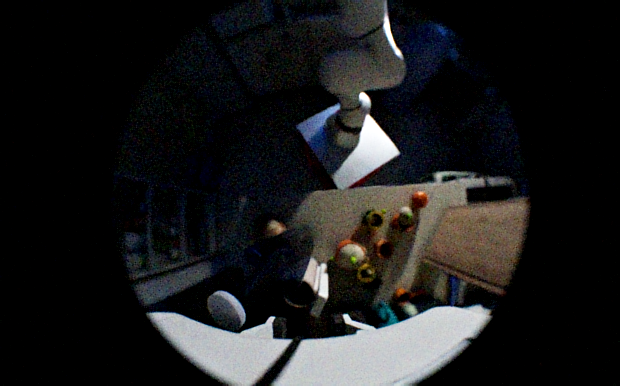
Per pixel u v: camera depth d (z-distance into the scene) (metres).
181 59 0.554
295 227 0.360
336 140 0.564
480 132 1.155
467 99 0.943
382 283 0.318
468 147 1.279
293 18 0.621
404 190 0.358
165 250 0.765
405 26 0.570
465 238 0.215
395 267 0.323
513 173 0.726
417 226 0.338
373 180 1.288
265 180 1.356
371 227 0.312
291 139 1.417
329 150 0.576
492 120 0.894
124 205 0.427
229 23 0.505
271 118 1.491
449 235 0.271
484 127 1.061
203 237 1.100
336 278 0.330
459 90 0.948
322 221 0.359
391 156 0.555
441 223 0.327
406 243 0.332
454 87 0.978
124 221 0.395
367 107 0.352
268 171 1.371
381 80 0.241
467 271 0.164
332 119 0.509
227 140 1.490
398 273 0.319
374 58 0.201
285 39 0.793
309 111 1.471
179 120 0.955
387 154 0.558
